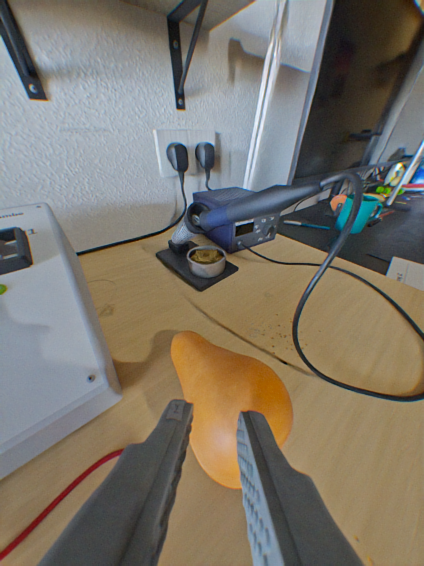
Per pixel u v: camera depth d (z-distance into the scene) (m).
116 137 0.312
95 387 0.128
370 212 0.507
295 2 0.374
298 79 0.473
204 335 0.199
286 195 0.139
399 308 0.221
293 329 0.141
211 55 0.335
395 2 0.324
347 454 0.121
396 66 0.427
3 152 0.247
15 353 0.133
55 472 0.116
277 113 0.487
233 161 0.479
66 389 0.125
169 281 0.276
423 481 0.110
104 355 0.147
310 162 0.409
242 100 0.412
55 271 0.184
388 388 0.153
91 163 0.310
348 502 0.105
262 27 0.362
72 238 0.347
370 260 0.428
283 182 0.646
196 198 0.364
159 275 0.289
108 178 0.335
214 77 0.356
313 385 0.157
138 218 0.404
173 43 0.293
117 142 0.317
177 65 0.311
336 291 0.253
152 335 0.199
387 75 0.423
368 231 0.564
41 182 0.284
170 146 0.348
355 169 0.571
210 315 0.221
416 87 0.547
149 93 0.310
